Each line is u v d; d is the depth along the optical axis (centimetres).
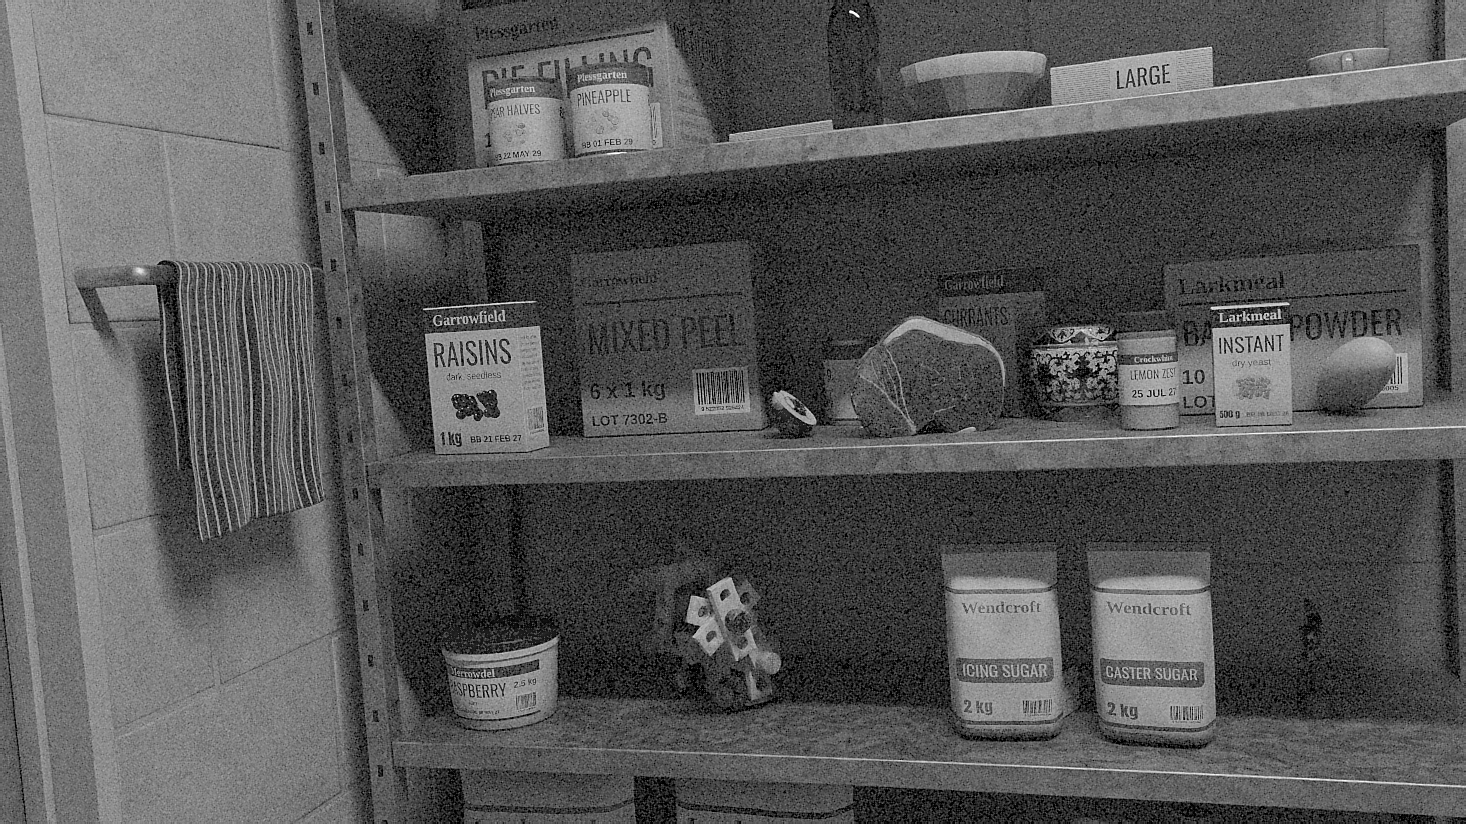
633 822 180.6
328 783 174.4
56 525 134.4
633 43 171.7
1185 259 178.3
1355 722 155.9
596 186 159.2
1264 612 179.8
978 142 143.3
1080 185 181.3
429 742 171.7
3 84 130.8
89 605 136.1
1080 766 147.2
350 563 181.2
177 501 149.1
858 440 156.3
